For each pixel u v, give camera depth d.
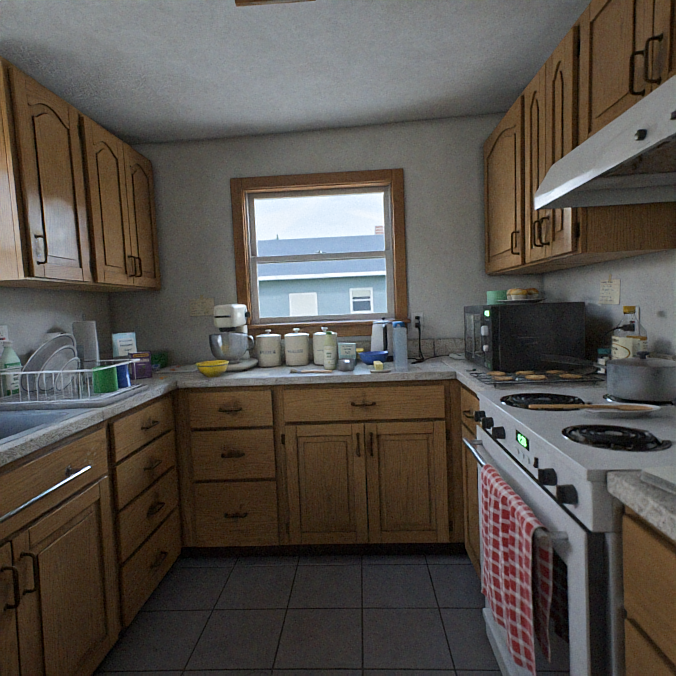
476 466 1.817
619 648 0.845
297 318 2.769
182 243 2.727
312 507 2.161
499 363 1.918
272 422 2.141
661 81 1.095
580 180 1.218
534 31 1.823
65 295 2.363
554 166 1.477
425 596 1.931
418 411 2.101
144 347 2.783
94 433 1.501
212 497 2.180
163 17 1.590
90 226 2.059
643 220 1.522
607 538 0.842
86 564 1.446
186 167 2.695
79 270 1.943
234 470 2.165
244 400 2.139
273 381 2.116
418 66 2.017
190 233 2.720
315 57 1.890
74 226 1.939
